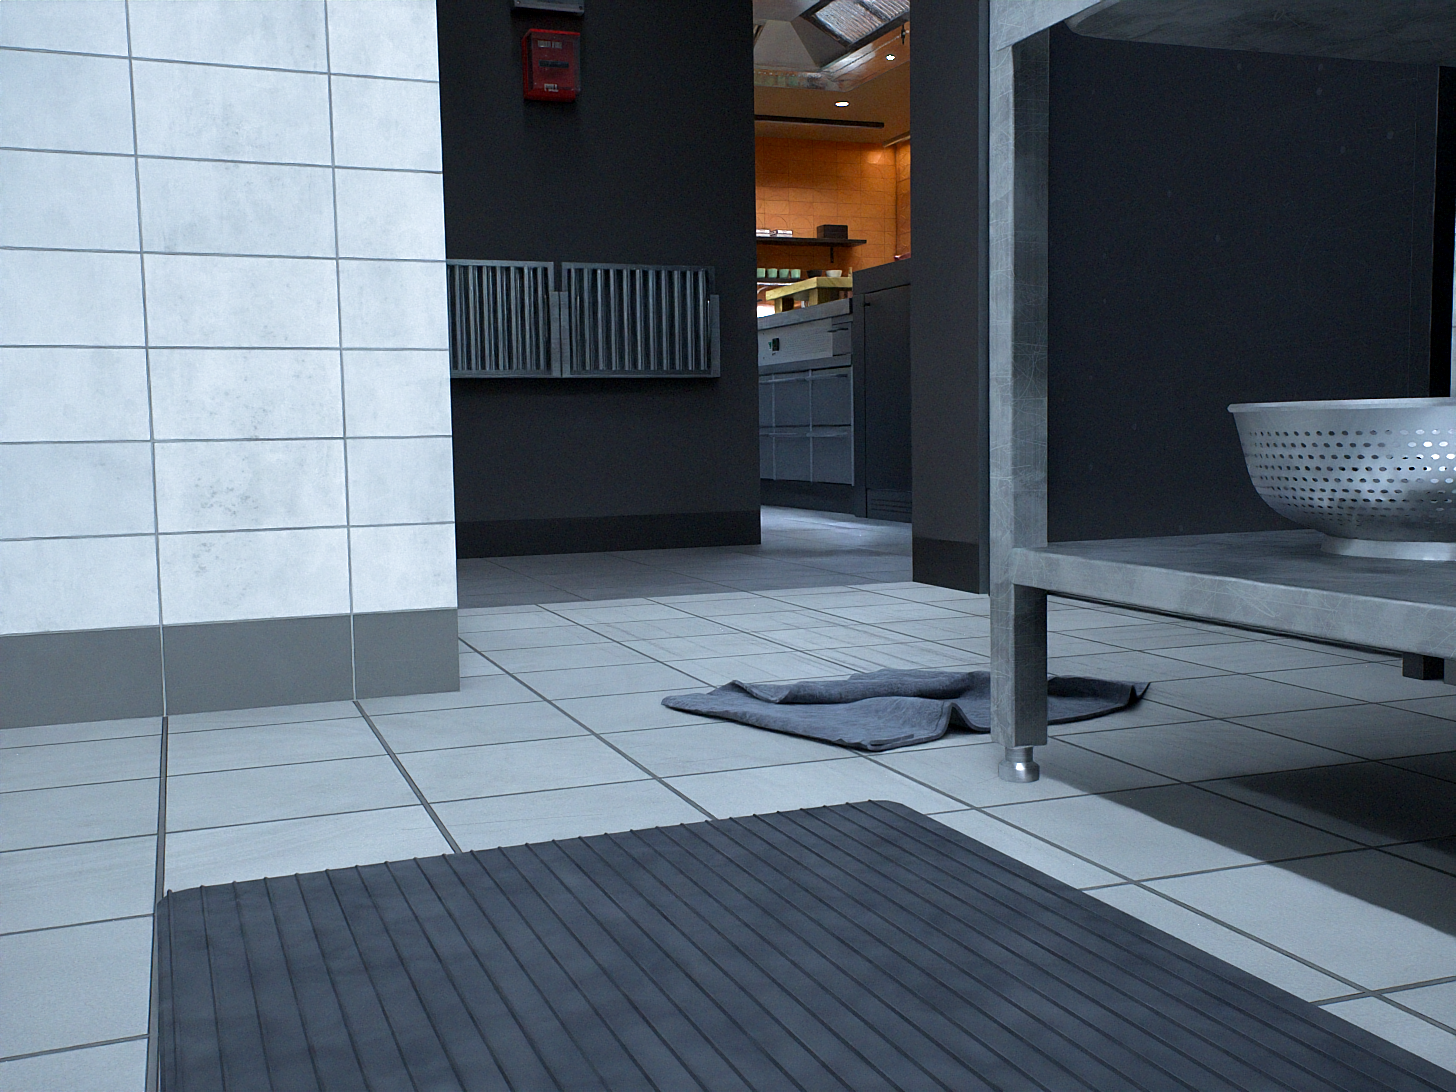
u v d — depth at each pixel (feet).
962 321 8.480
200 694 5.219
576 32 11.497
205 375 5.153
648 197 11.797
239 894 3.112
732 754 4.404
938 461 8.817
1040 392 3.924
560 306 11.400
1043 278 3.903
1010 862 3.233
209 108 5.102
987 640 6.639
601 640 6.850
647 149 11.768
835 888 3.066
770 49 23.822
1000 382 3.940
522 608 8.152
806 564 10.473
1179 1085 2.147
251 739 4.761
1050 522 8.261
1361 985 2.553
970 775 4.092
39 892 3.207
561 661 6.245
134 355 5.067
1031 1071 2.197
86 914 3.051
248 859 3.414
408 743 4.649
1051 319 8.165
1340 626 2.831
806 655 6.290
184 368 5.127
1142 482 7.462
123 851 3.506
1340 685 5.391
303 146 5.220
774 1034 2.341
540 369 11.415
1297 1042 2.289
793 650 6.437
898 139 35.276
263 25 5.147
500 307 11.261
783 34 23.547
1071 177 7.932
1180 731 4.632
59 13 4.919
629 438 11.876
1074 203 7.916
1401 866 3.220
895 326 14.772
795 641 6.707
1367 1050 2.249
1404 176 5.833
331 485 5.332
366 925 2.897
